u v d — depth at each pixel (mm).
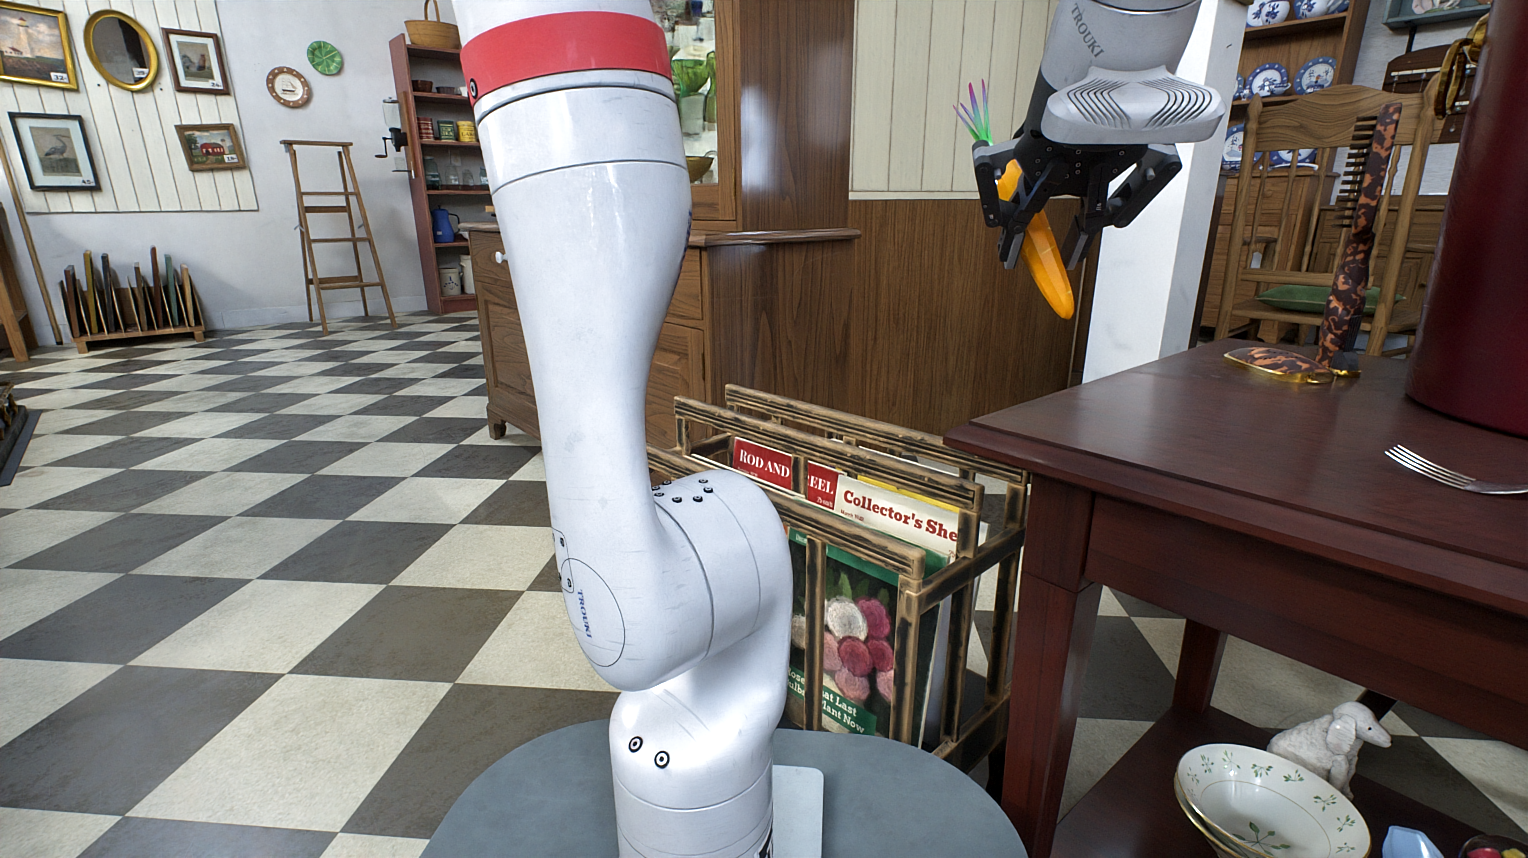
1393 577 351
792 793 597
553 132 294
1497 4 503
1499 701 369
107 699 1187
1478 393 507
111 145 4196
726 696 384
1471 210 513
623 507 312
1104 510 512
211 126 4435
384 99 4845
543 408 333
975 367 2481
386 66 4985
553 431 328
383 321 4969
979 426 531
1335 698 1170
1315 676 1224
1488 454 460
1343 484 413
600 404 310
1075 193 498
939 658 828
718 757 366
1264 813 710
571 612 351
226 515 1887
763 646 379
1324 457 456
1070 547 533
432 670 1255
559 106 292
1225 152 4125
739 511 357
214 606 1460
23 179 4004
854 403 2117
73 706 1171
